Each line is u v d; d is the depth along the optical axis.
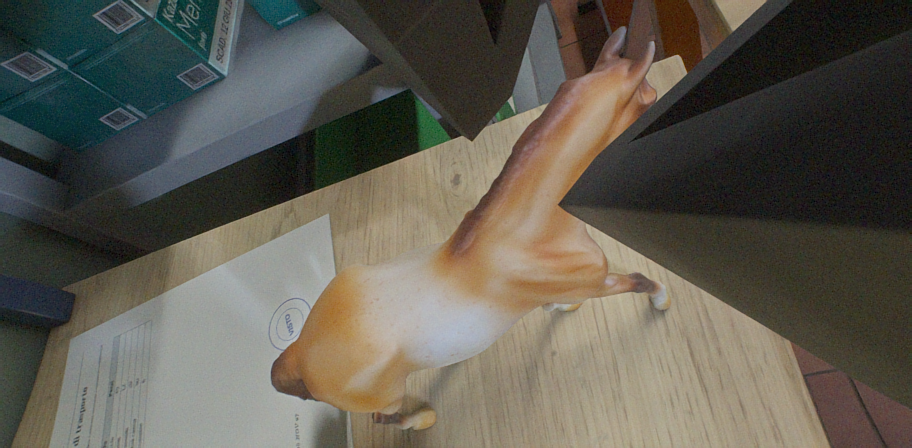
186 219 0.729
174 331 0.440
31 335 0.517
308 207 0.429
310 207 0.428
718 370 0.260
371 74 0.402
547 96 1.333
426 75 0.054
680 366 0.269
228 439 0.373
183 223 0.722
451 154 0.386
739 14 0.289
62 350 0.502
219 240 0.461
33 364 0.512
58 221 0.529
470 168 0.374
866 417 0.939
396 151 0.875
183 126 0.481
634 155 0.054
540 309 0.312
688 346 0.270
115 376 0.451
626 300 0.293
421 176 0.391
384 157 0.882
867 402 0.945
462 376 0.317
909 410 0.922
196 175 0.490
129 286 0.493
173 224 0.707
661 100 0.065
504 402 0.300
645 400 0.270
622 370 0.280
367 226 0.395
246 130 0.444
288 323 0.389
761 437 0.242
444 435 0.308
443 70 0.056
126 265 0.508
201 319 0.431
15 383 0.497
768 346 0.255
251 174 0.874
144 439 0.408
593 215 0.058
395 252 0.374
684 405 0.261
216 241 0.463
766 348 0.255
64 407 0.465
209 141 0.454
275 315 0.398
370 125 0.926
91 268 0.588
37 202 0.503
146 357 0.443
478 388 0.310
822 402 0.972
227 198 0.810
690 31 0.539
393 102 0.923
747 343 0.259
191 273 0.461
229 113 0.457
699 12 0.348
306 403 0.356
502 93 0.078
